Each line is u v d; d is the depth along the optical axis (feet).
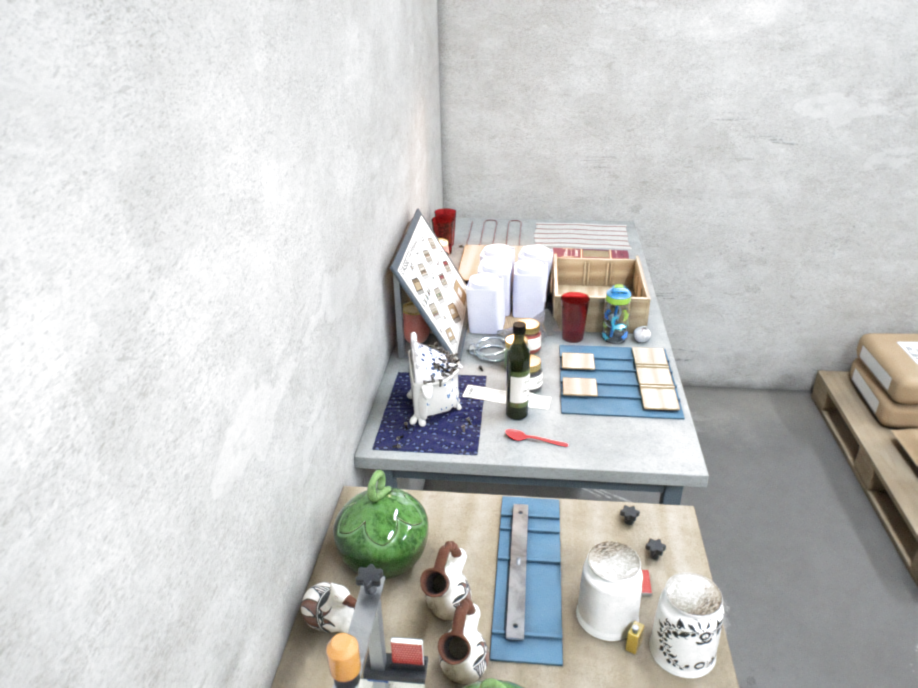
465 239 9.346
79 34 2.068
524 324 5.569
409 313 6.841
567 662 3.961
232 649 3.339
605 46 9.082
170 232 2.631
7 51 1.791
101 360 2.236
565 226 9.678
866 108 9.109
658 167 9.747
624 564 3.990
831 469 9.559
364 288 5.697
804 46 8.842
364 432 5.807
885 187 9.557
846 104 9.112
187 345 2.794
